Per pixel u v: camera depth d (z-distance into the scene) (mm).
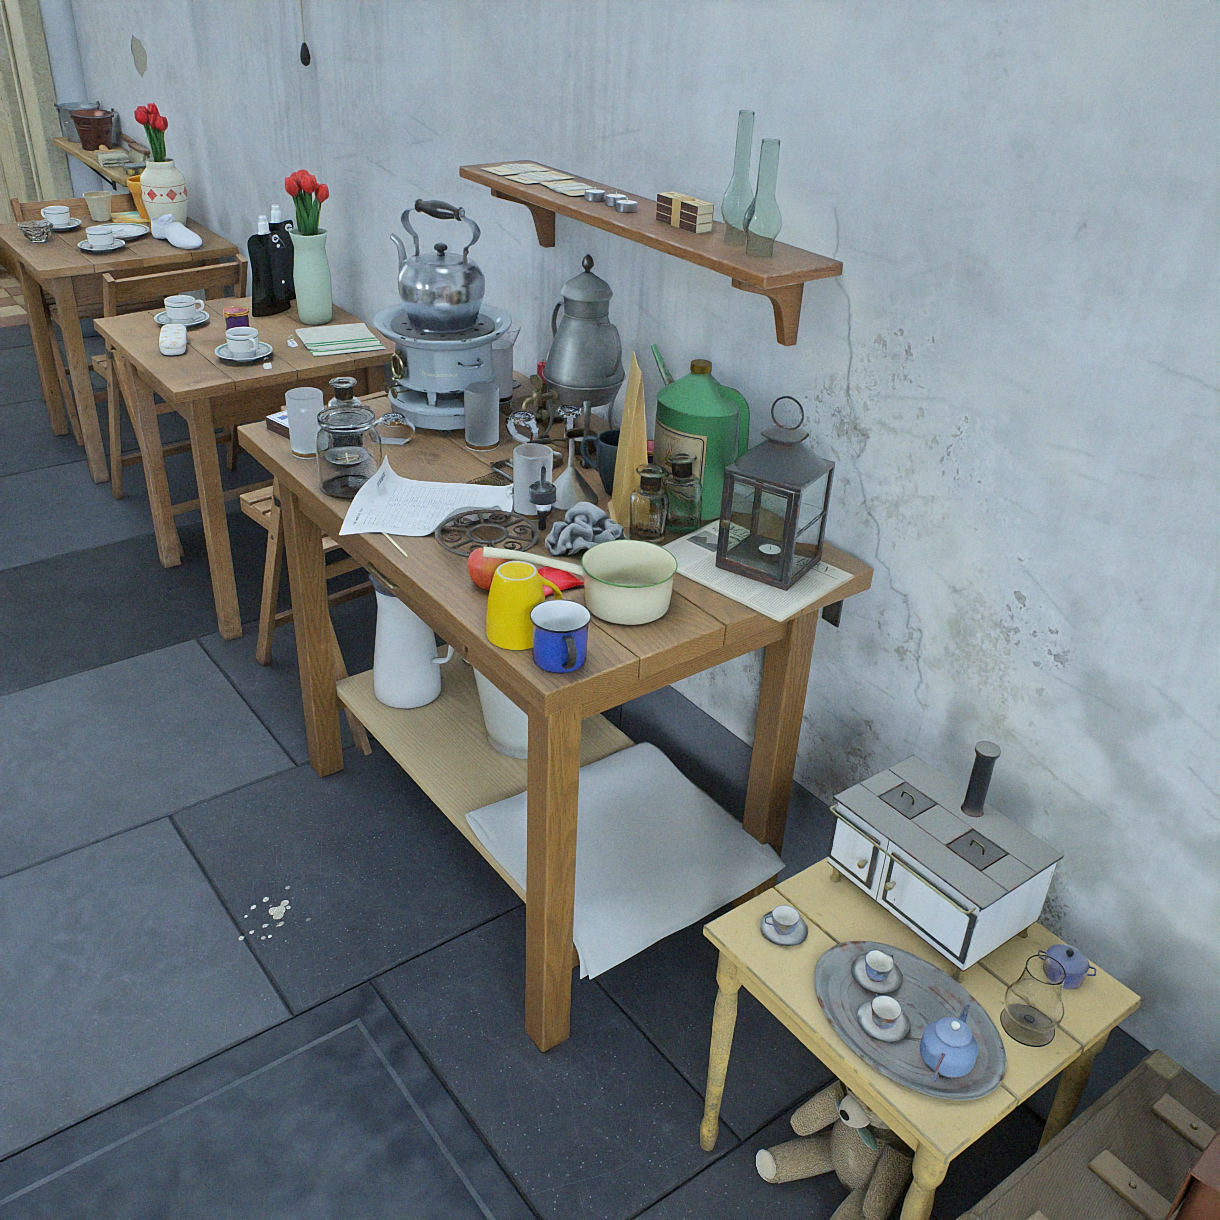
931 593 1898
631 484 2017
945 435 1787
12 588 3385
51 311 4111
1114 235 1486
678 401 2000
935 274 1720
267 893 2409
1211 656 1539
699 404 1984
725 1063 1839
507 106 2468
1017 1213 1416
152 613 3303
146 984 2198
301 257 3122
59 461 4127
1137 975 1780
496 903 2412
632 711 2744
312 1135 1947
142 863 2467
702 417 1980
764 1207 1874
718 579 1888
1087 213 1506
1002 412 1694
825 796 2259
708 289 2124
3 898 2366
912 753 2036
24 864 2450
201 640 3197
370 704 2593
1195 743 1593
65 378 4189
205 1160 1901
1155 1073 1598
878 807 1711
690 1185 1901
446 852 2534
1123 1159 1484
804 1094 2058
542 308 2574
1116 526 1598
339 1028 2131
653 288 2249
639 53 2097
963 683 1897
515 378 2648
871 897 1731
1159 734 1634
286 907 2378
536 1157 1931
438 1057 2089
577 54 2237
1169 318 1459
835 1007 1593
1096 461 1594
